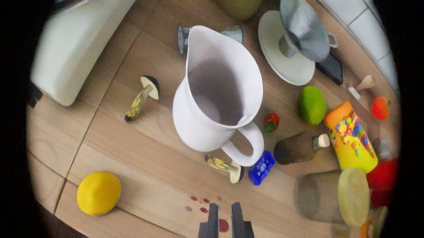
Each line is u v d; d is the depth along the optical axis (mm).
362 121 446
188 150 264
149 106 260
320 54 337
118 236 207
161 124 260
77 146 214
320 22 354
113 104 243
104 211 198
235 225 106
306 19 361
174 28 306
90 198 183
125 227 213
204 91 281
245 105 206
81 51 190
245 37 359
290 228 291
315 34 359
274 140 322
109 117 237
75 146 213
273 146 318
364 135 314
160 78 276
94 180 196
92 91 236
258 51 362
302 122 358
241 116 211
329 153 366
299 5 352
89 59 210
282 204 297
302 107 331
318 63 408
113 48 261
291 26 365
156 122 258
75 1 191
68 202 195
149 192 233
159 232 225
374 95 503
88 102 231
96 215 199
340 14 382
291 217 297
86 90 234
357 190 224
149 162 242
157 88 241
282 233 284
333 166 362
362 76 474
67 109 219
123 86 253
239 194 275
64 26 183
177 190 246
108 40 240
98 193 187
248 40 360
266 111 332
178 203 242
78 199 187
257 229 271
